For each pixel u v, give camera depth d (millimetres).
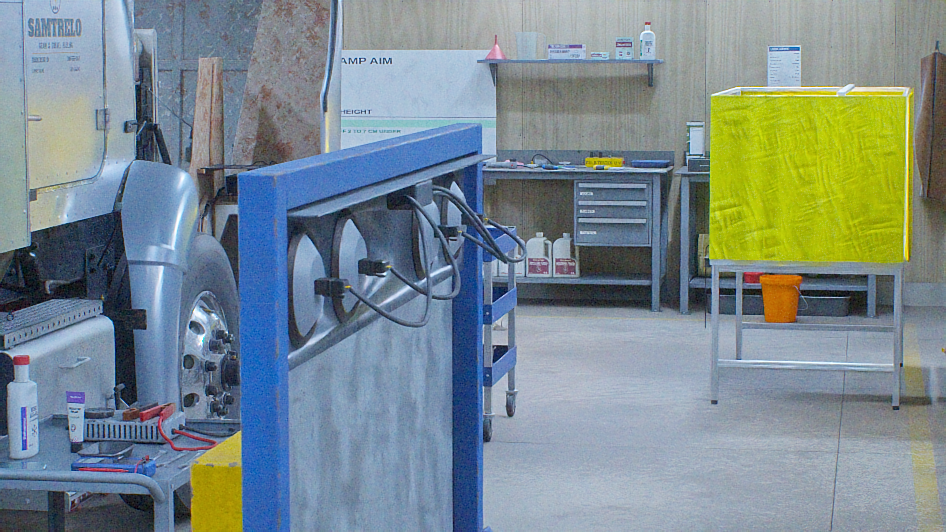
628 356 12233
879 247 10388
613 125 14671
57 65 7012
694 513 8271
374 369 2781
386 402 2854
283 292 2191
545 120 14748
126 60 7658
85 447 5505
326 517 2547
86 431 5566
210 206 9717
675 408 10556
